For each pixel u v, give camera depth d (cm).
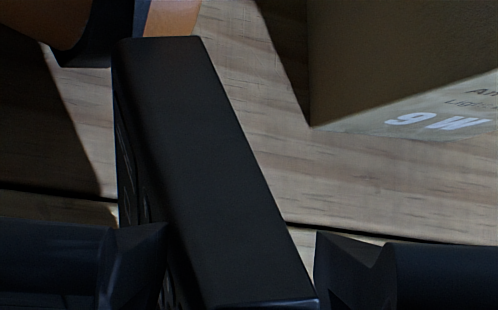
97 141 42.9
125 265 23.8
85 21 38.4
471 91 42.3
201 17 45.7
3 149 41.1
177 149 31.2
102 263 21.6
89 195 42.9
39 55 42.2
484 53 40.2
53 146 42.0
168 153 31.0
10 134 41.3
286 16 47.7
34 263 21.2
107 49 38.8
